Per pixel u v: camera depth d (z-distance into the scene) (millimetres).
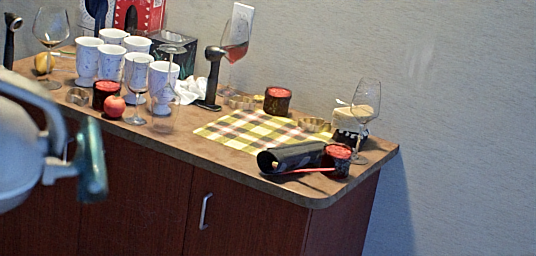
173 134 2684
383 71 2833
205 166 2578
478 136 2744
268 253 2585
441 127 2792
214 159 2572
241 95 3048
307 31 2918
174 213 2702
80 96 2838
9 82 902
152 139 2639
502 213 2769
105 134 2748
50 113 938
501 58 2652
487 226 2802
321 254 2682
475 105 2724
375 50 2828
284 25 2950
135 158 2718
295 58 2962
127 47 2939
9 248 3070
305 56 2943
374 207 2965
